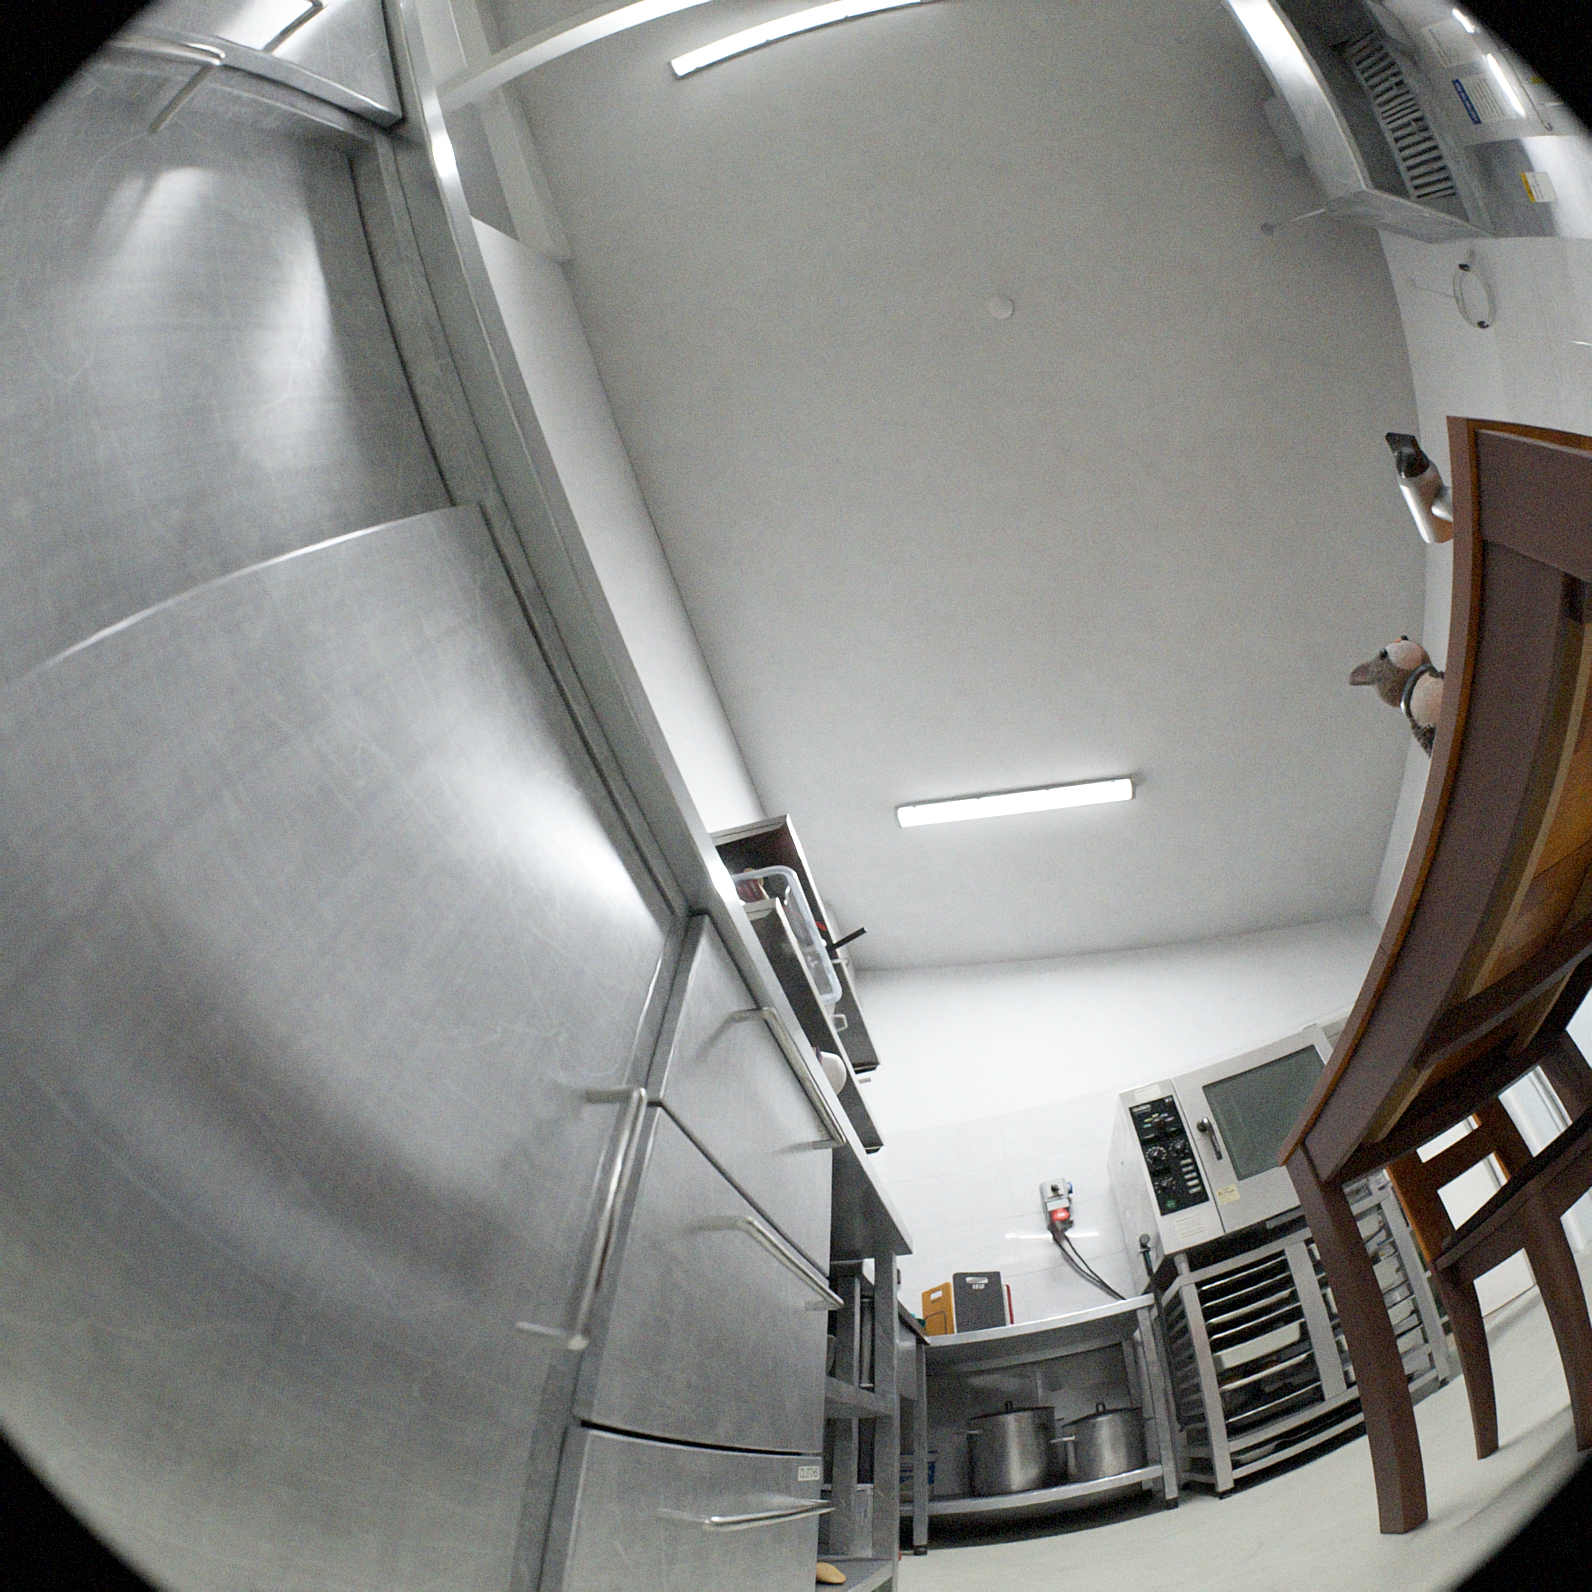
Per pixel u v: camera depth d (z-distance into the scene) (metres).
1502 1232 0.285
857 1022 2.537
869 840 3.533
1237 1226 1.407
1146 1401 1.409
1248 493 2.041
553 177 1.837
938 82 1.353
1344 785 2.572
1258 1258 1.296
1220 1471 0.738
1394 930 0.465
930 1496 1.195
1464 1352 0.262
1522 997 0.382
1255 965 3.029
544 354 1.898
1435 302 1.041
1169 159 1.309
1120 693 2.708
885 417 2.310
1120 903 3.350
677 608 2.909
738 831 2.072
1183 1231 1.485
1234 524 2.135
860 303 2.050
